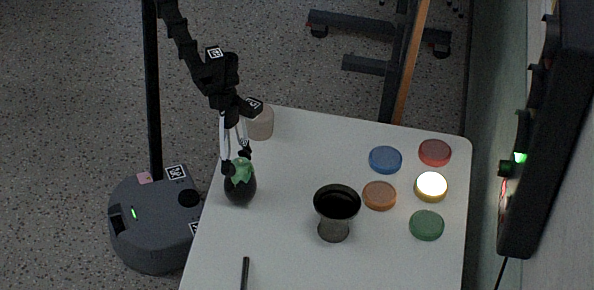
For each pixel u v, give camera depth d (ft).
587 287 4.553
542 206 5.754
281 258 8.452
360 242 8.633
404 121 13.037
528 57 7.887
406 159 9.347
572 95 5.128
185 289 8.157
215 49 7.840
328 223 8.452
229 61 7.879
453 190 9.123
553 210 5.763
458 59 13.970
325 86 13.382
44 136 12.386
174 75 13.319
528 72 7.756
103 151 12.288
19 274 10.912
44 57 13.390
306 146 9.367
